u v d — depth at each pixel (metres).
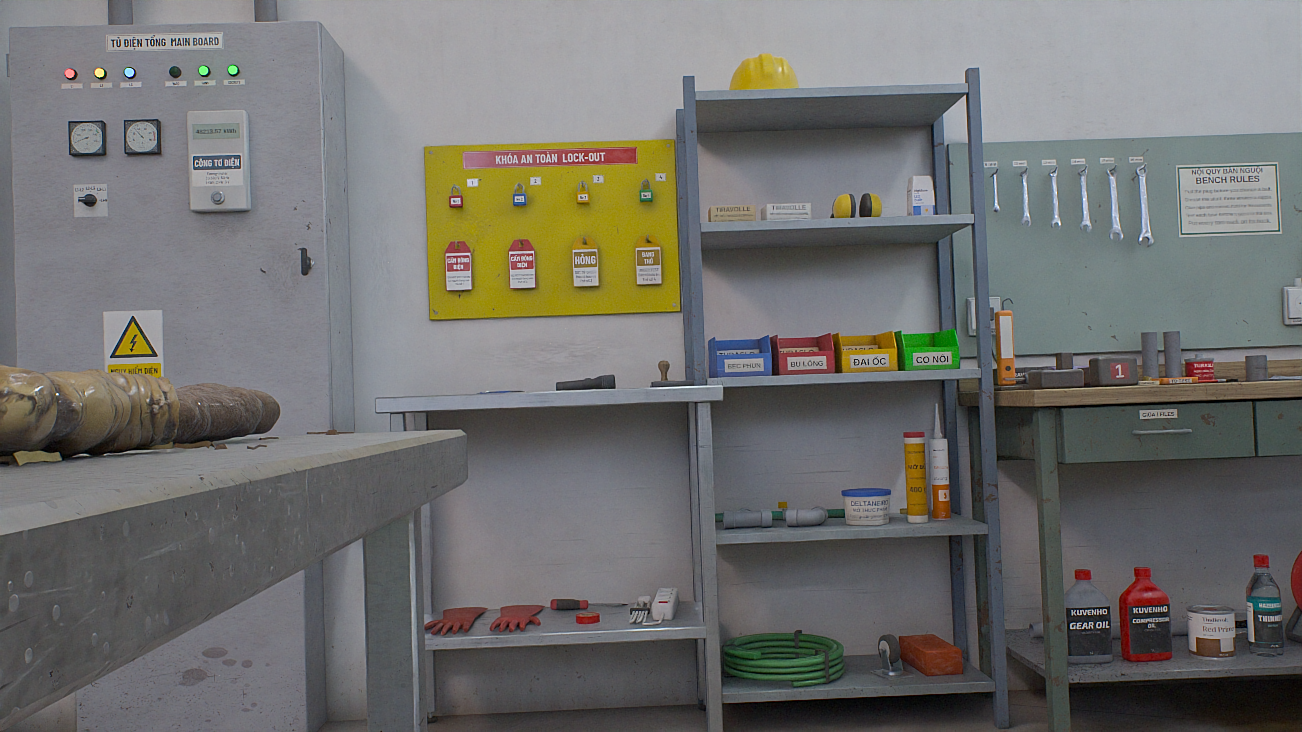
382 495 0.530
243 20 3.272
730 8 3.318
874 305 3.305
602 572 3.256
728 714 3.134
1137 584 2.840
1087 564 3.301
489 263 3.261
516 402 2.815
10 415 0.414
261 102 2.995
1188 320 3.310
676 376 3.280
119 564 0.250
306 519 0.400
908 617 3.280
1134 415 2.717
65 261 2.967
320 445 0.552
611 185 3.279
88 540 0.236
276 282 2.982
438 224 3.260
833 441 3.289
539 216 3.270
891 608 3.279
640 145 3.285
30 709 0.214
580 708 3.243
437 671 3.233
